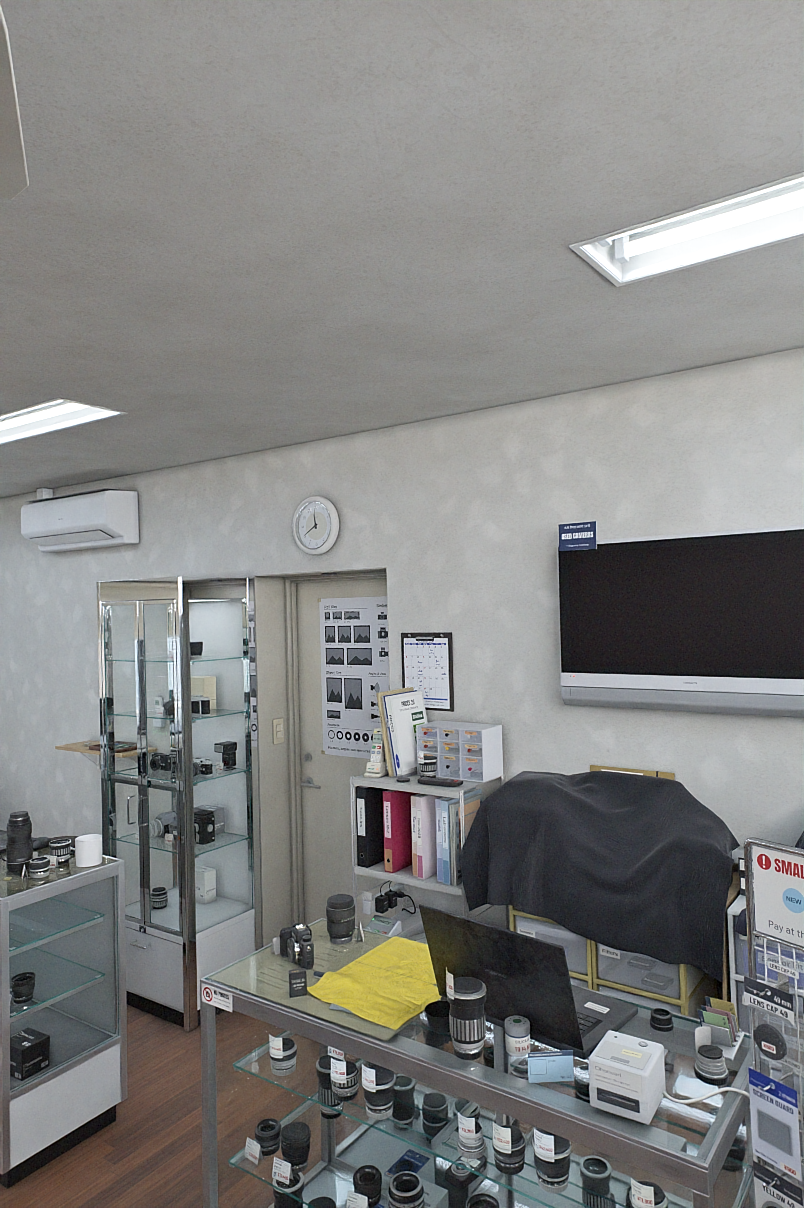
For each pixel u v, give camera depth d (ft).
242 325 7.172
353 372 8.653
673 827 8.183
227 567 13.210
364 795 10.237
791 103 4.244
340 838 13.028
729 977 7.805
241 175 4.745
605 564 9.164
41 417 10.693
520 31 3.646
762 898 4.525
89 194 4.931
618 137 4.474
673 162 4.745
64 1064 9.177
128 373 8.517
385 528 11.350
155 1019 12.086
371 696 12.616
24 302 6.575
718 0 3.515
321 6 3.468
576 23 3.610
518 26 3.615
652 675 8.892
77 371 8.419
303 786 13.474
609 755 9.518
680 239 5.935
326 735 13.162
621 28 3.652
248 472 12.895
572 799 8.936
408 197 5.035
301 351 7.917
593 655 9.263
